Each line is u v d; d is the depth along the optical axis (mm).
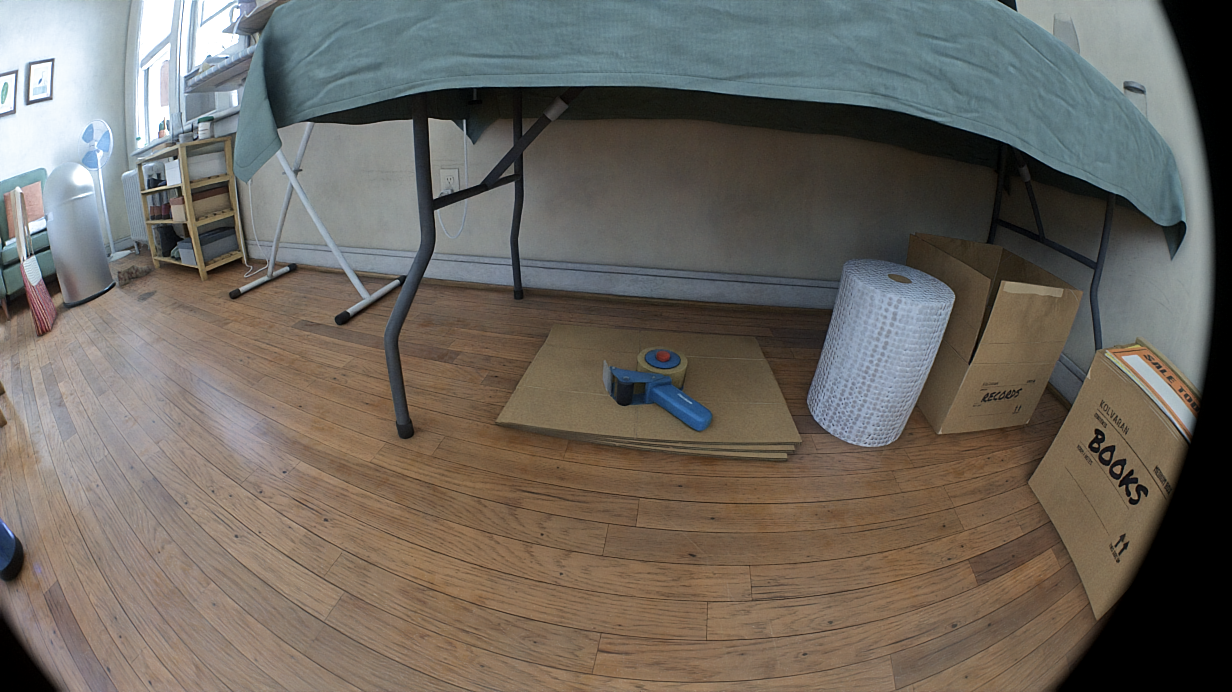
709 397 717
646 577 391
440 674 257
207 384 703
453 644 298
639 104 1041
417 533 453
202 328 964
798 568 358
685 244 1150
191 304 1131
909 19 235
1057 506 177
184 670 128
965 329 480
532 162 1184
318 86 417
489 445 640
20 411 298
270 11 1096
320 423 653
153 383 651
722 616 319
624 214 1167
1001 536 234
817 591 315
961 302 500
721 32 301
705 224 1116
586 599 366
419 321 1097
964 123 248
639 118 1054
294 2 389
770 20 285
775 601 321
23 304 850
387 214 1371
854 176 949
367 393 762
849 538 376
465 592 371
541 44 343
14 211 516
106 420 468
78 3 927
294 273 1485
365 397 748
